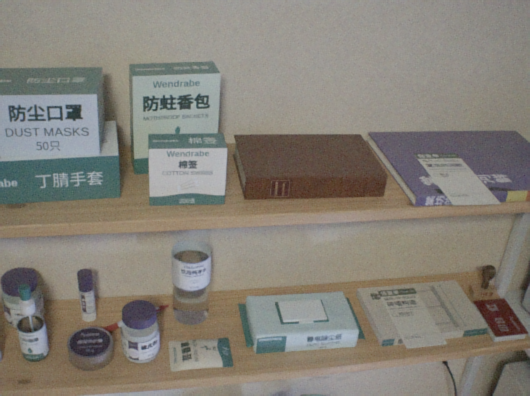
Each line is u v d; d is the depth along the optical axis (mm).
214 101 903
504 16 1023
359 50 1006
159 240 1114
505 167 1004
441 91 1073
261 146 956
